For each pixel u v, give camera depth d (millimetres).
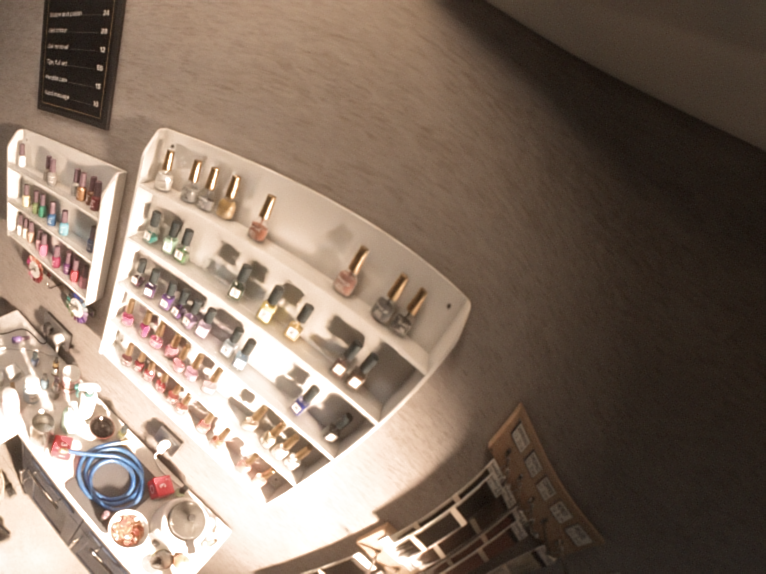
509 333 177
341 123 365
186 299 702
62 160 918
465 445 254
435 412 326
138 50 597
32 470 1196
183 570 745
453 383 293
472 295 250
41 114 934
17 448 1770
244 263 562
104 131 768
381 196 354
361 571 414
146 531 807
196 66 518
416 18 166
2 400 1085
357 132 350
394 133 301
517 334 157
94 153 824
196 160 560
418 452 355
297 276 457
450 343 264
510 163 119
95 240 838
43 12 736
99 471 992
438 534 224
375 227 370
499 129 118
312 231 460
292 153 450
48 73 821
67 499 935
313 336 510
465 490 207
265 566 757
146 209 728
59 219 1033
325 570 514
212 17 446
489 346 222
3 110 1090
